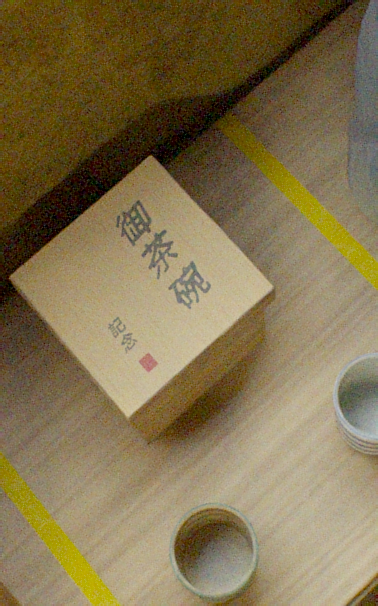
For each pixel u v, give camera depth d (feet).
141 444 3.313
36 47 2.791
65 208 3.464
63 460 3.321
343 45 3.662
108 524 3.249
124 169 3.550
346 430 3.050
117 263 3.072
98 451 3.319
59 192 3.370
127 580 3.194
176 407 3.243
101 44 2.977
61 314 3.042
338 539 3.172
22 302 3.490
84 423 3.350
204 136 3.608
